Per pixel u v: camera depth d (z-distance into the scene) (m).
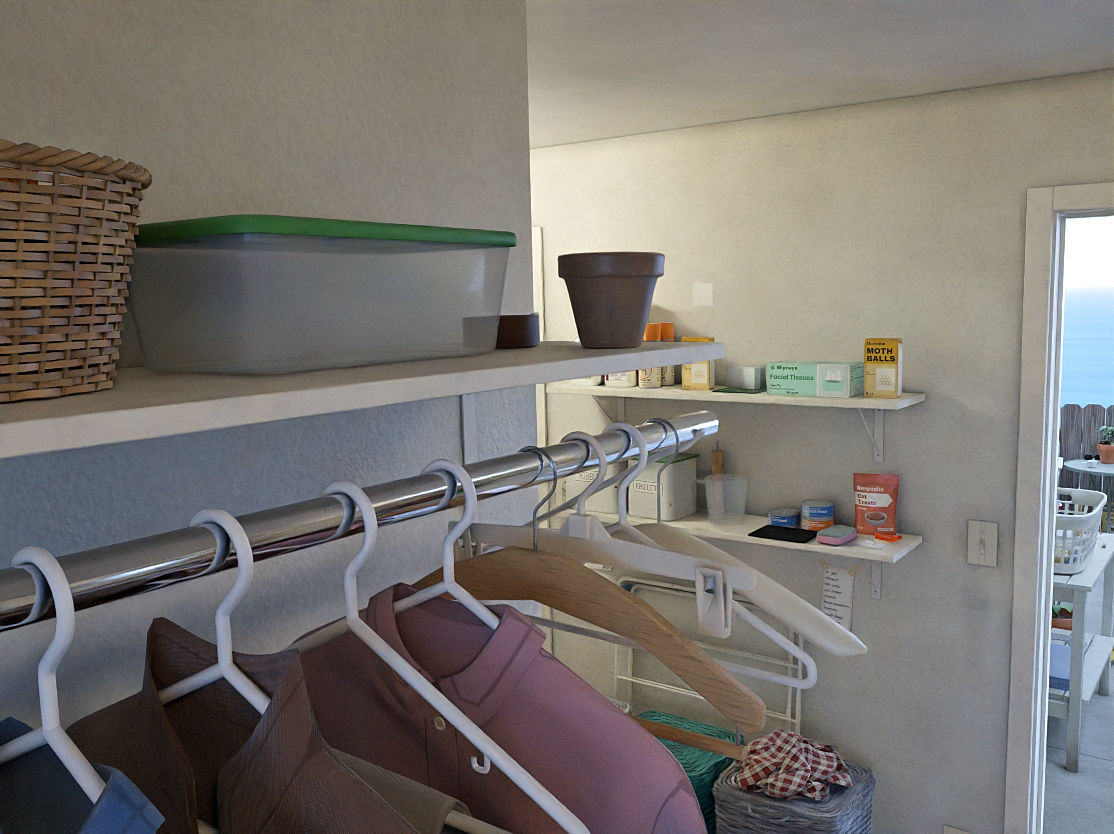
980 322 2.437
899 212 2.524
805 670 2.828
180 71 0.924
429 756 0.800
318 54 1.054
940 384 2.512
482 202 1.284
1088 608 5.604
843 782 2.468
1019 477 2.412
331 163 1.077
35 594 0.505
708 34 1.832
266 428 1.027
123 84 0.880
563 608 0.857
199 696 0.654
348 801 0.552
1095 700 4.362
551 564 0.859
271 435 1.032
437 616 0.816
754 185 2.751
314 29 1.048
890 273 2.555
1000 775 2.534
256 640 1.031
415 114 1.177
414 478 0.742
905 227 2.519
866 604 2.696
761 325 2.787
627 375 2.881
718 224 2.830
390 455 1.174
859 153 2.567
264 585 1.036
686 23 1.754
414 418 1.204
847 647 0.921
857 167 2.574
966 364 2.468
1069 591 3.668
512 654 0.737
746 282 2.799
